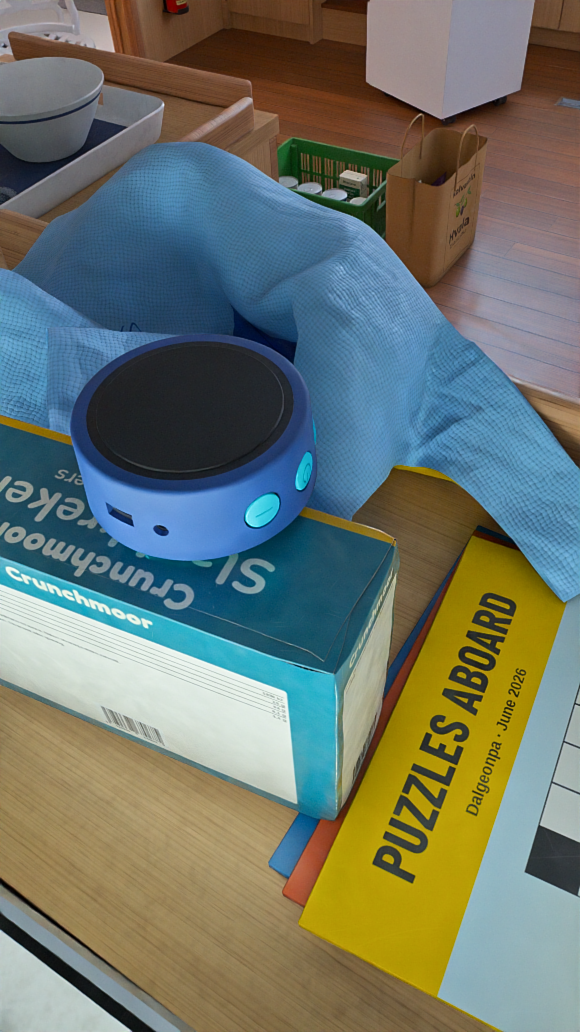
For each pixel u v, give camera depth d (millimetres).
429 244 2126
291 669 239
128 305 507
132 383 269
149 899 320
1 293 413
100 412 260
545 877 307
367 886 308
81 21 3827
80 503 282
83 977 256
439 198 2032
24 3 2445
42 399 408
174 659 268
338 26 3457
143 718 324
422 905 303
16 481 290
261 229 457
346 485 397
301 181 2563
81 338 389
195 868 327
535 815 323
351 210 2196
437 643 377
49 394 369
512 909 300
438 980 286
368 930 298
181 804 345
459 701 357
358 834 321
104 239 500
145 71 958
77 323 429
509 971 287
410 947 294
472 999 282
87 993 253
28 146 818
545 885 305
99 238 499
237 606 251
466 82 2799
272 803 343
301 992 296
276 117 916
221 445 247
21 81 874
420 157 2210
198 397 263
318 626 244
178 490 237
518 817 323
